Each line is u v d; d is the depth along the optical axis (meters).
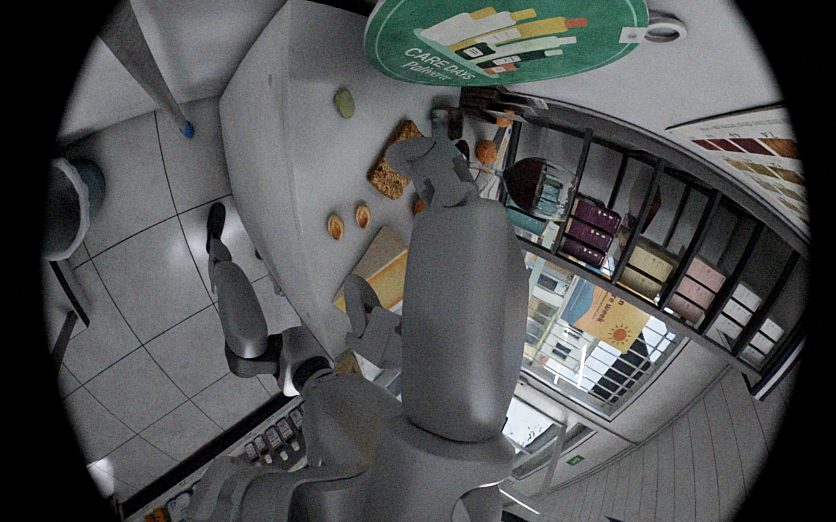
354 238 0.276
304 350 0.400
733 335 0.312
